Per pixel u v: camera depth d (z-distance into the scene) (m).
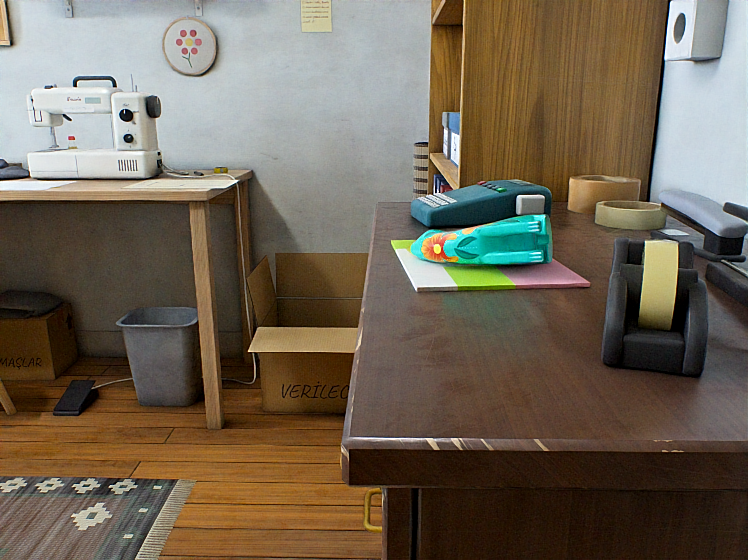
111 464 1.794
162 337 2.051
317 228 2.403
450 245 0.598
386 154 2.322
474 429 0.319
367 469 0.311
